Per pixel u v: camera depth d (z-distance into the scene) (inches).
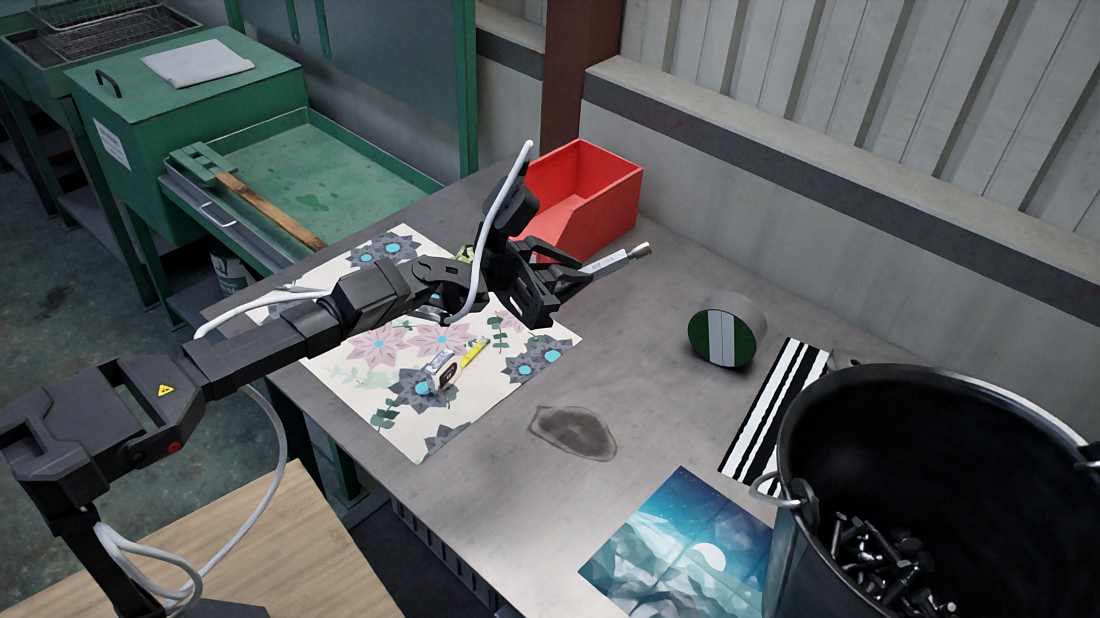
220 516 38.46
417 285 28.04
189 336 90.67
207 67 70.90
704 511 35.75
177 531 37.71
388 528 64.28
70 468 19.60
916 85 41.03
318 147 71.34
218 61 72.03
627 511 35.62
